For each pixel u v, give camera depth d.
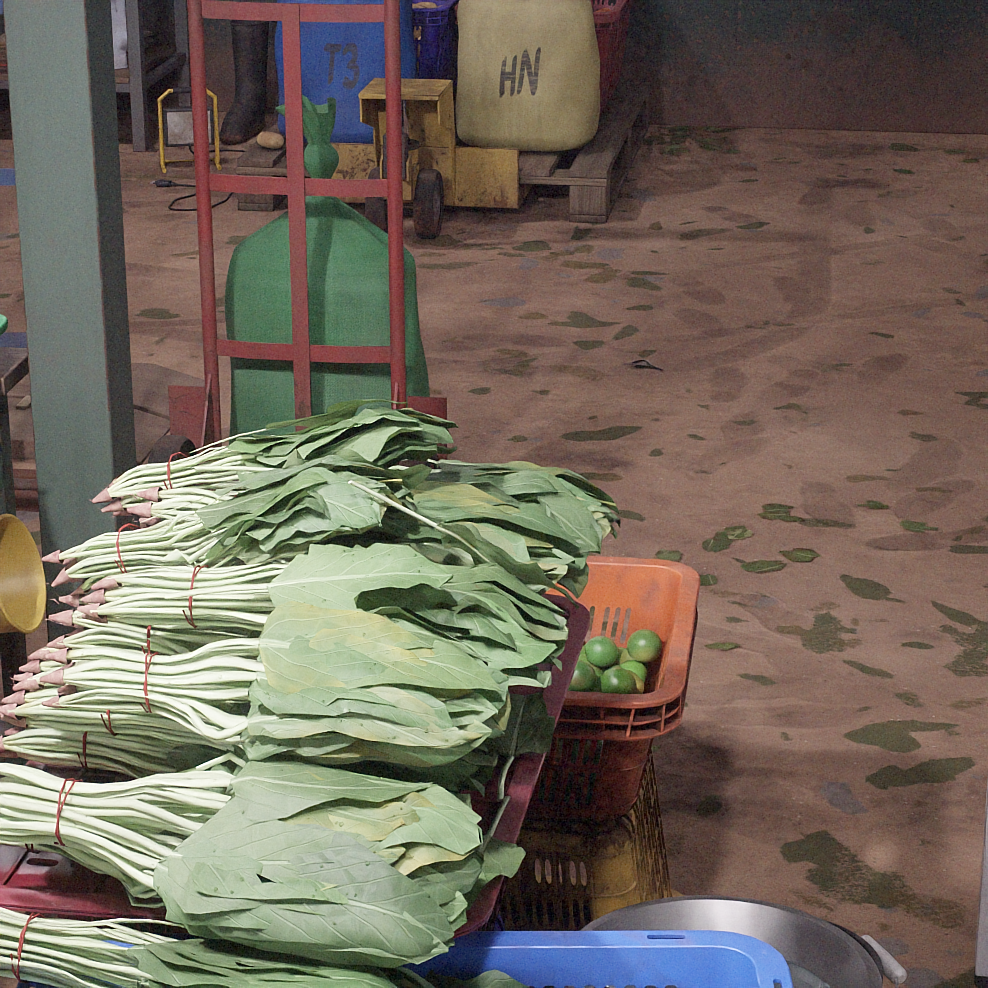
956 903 3.327
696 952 2.071
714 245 6.462
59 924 2.015
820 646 4.105
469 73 6.774
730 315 5.874
